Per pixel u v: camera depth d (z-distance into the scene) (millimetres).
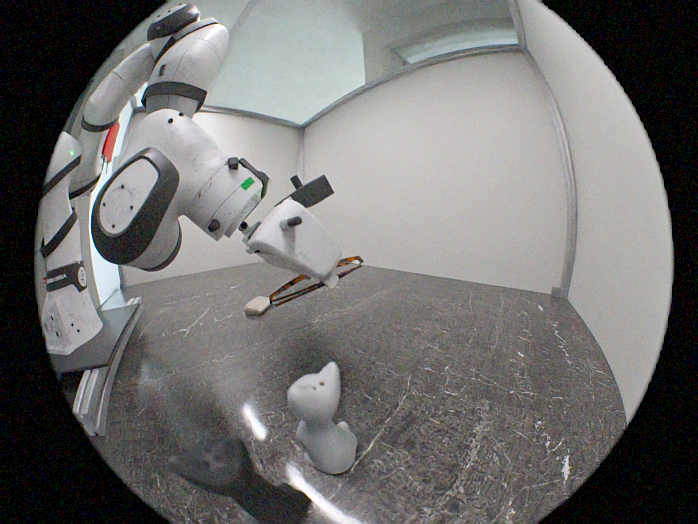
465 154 526
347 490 73
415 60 931
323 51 863
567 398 85
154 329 250
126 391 82
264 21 430
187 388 148
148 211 90
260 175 202
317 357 258
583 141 154
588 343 141
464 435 111
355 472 91
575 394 81
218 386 170
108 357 81
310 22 537
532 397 119
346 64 1044
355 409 165
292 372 222
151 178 87
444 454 97
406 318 375
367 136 791
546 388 120
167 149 100
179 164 113
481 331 291
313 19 512
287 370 225
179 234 194
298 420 146
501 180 463
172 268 685
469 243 581
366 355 263
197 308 389
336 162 959
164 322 288
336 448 90
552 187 342
